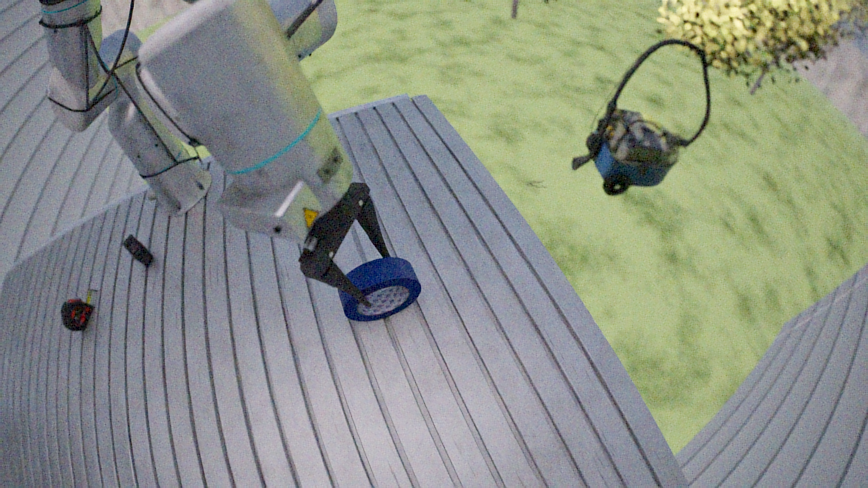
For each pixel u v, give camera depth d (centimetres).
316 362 47.7
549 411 43.1
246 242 61.1
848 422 28.2
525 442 40.8
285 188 23.7
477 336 50.1
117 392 41.5
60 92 28.9
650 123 152.7
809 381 59.2
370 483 37.9
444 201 65.8
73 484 28.5
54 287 53.0
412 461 39.7
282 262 58.0
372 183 68.9
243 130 19.4
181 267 57.4
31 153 79.6
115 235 62.4
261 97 18.8
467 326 51.1
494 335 50.2
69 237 62.5
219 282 55.5
